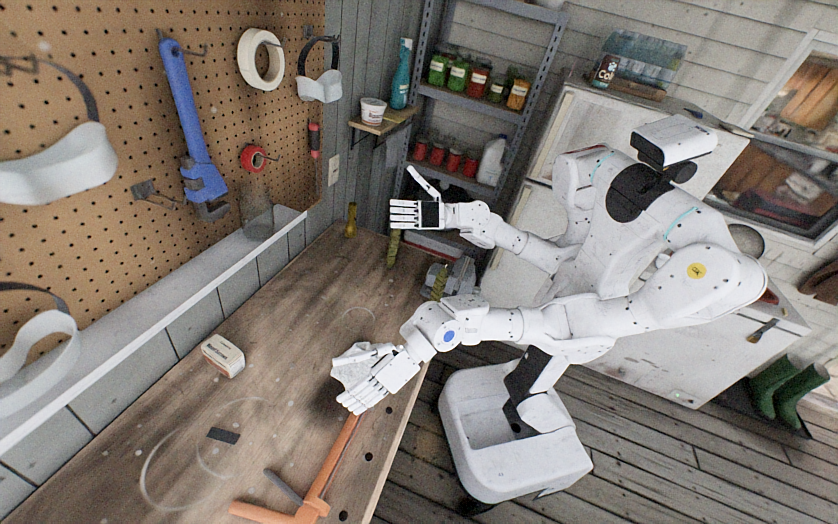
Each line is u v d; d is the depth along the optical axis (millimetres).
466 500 1399
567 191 938
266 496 689
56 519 602
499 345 2258
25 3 389
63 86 446
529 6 1404
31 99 422
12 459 573
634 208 729
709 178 1290
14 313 483
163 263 691
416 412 1789
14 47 393
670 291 628
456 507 1496
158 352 794
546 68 1502
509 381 1310
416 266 1345
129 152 553
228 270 739
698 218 629
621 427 1972
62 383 514
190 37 580
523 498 1578
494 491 1254
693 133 632
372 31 1201
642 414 2071
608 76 1339
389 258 1257
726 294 564
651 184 727
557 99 1335
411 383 948
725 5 1509
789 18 1472
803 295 2078
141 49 516
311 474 734
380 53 1320
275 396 845
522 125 1661
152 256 661
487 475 1270
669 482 1779
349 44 1092
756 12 1492
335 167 1288
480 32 1856
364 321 1082
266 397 839
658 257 1770
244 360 867
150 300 655
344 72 1123
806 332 1648
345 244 1359
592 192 954
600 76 1348
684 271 613
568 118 1327
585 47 1747
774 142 1725
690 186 1324
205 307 891
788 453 2071
